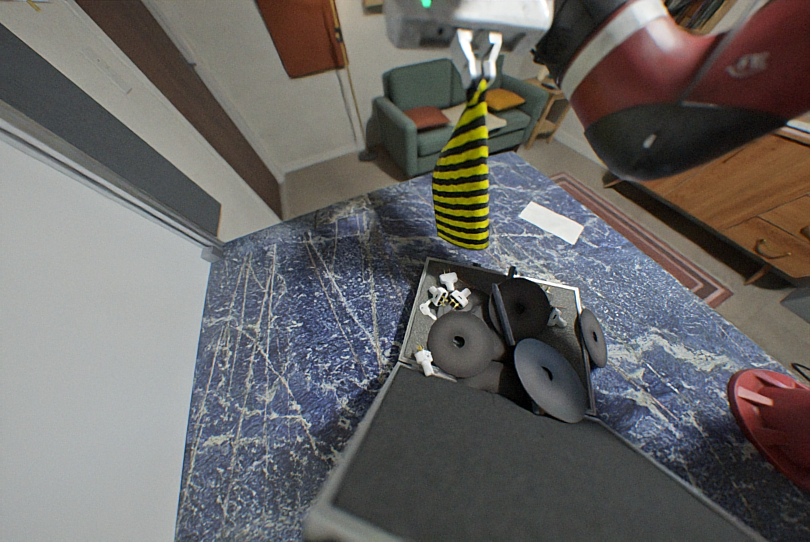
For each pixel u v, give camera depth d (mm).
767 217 1018
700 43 143
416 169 1706
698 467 278
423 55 1814
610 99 184
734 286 1206
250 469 312
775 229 1009
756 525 243
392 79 1505
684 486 167
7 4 401
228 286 503
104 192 346
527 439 194
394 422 178
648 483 163
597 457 187
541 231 534
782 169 926
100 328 286
